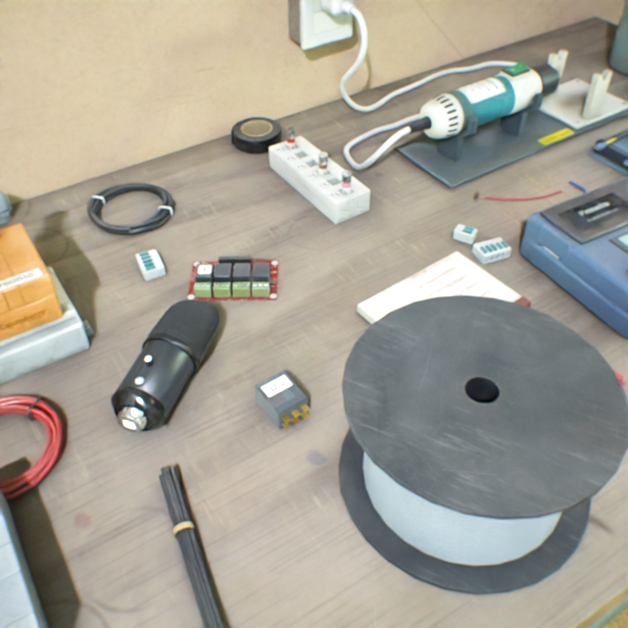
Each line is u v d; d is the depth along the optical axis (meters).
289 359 0.601
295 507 0.500
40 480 0.517
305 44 0.823
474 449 0.418
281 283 0.672
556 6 1.072
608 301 0.606
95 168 0.818
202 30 0.788
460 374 0.461
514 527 0.433
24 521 0.496
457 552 0.456
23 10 0.678
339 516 0.494
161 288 0.670
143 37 0.756
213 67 0.822
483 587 0.452
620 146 0.830
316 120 0.895
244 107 0.878
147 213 0.758
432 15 0.952
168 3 0.749
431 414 0.438
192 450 0.536
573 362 0.466
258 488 0.511
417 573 0.460
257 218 0.748
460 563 0.464
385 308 0.631
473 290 0.646
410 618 0.442
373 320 0.623
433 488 0.400
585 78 0.964
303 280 0.675
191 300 0.600
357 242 0.715
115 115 0.792
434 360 0.470
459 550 0.453
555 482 0.401
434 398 0.447
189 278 0.680
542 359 0.469
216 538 0.484
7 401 0.559
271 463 0.526
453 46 1.007
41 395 0.578
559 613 0.442
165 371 0.540
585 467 0.408
